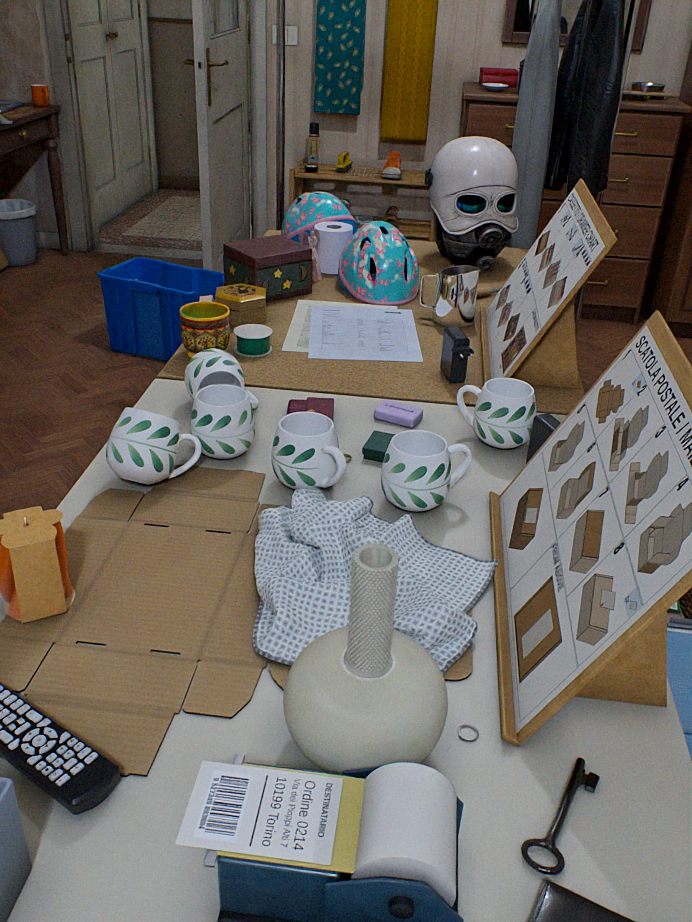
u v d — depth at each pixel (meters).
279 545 1.009
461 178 1.967
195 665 0.875
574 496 0.959
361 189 4.269
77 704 0.824
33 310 3.803
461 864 0.695
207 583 0.992
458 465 1.260
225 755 0.781
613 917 0.642
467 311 1.731
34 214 4.258
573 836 0.722
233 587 0.987
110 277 3.268
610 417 0.980
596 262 1.324
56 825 0.711
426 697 0.734
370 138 4.143
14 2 4.032
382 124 4.012
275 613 0.916
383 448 1.254
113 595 0.966
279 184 2.549
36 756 0.743
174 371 1.507
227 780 0.666
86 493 1.153
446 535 1.101
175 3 5.354
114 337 3.419
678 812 0.748
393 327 1.733
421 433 1.150
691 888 0.685
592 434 1.001
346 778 0.674
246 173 4.212
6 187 4.484
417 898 0.594
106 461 1.228
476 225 1.999
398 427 1.357
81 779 0.723
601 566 0.824
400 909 0.590
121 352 3.438
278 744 0.795
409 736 0.715
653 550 0.756
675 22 3.749
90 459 2.697
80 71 4.274
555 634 0.837
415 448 1.170
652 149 3.565
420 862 0.589
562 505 0.975
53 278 4.190
